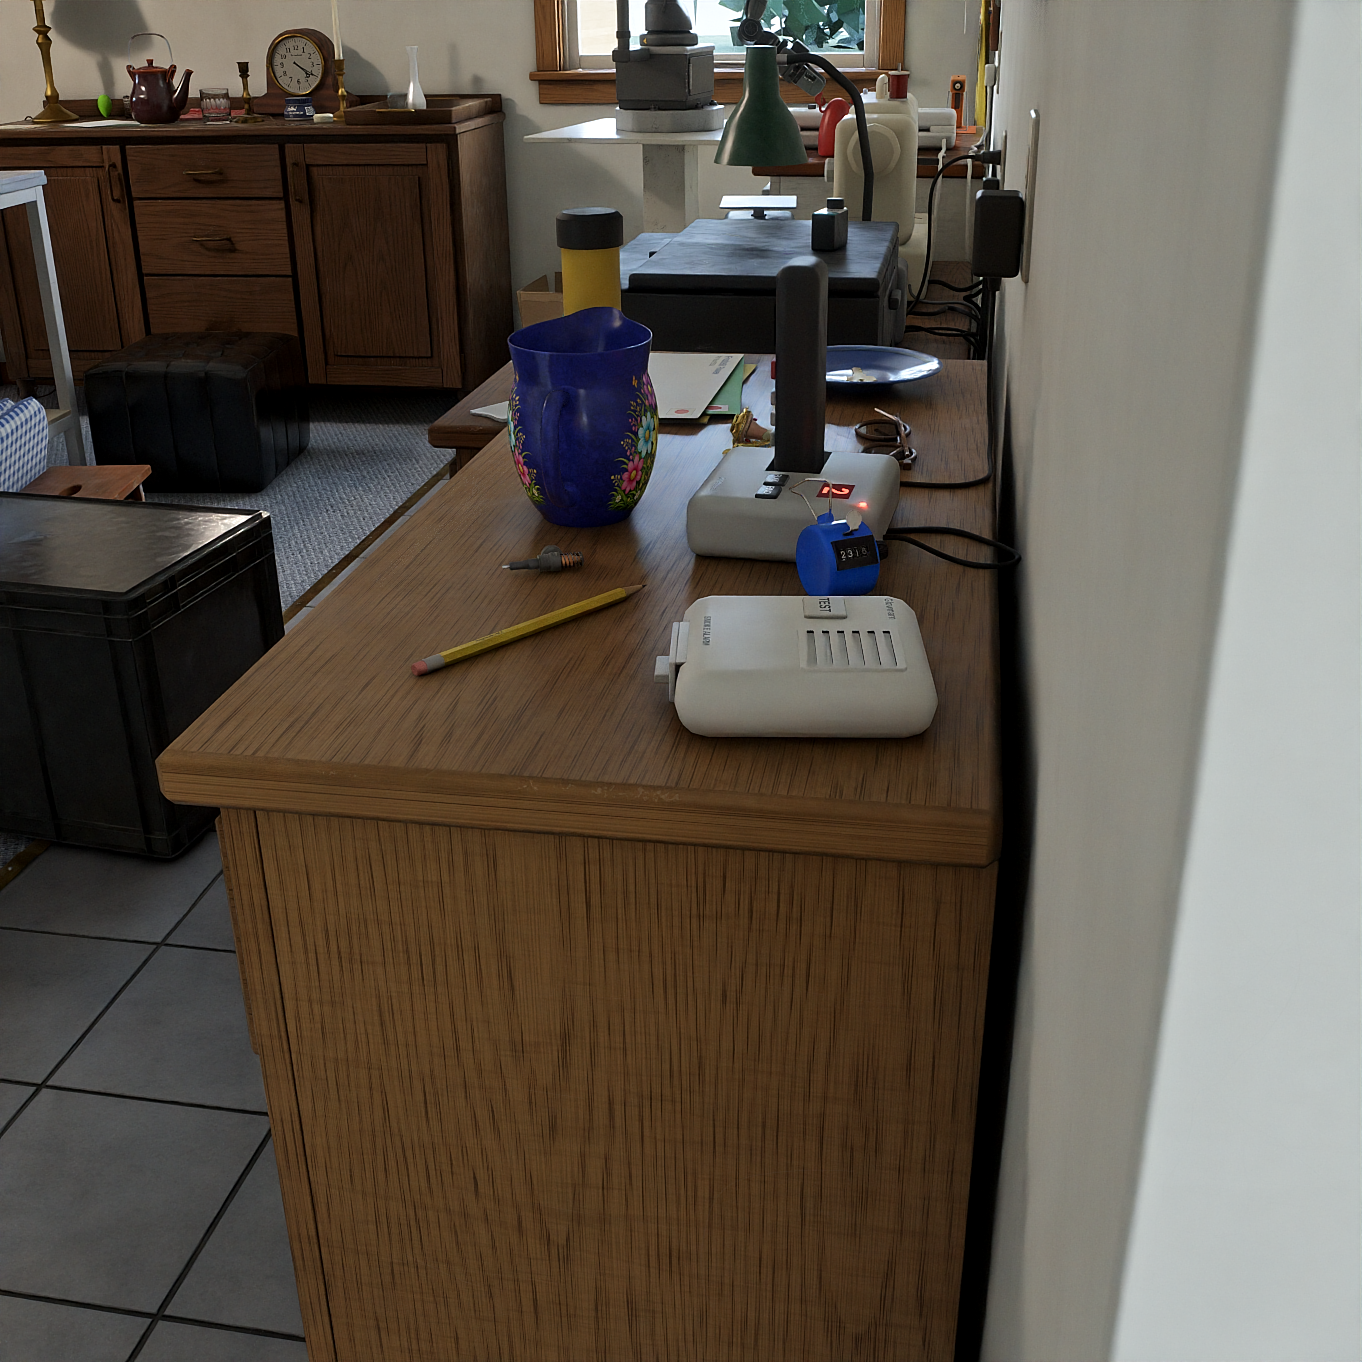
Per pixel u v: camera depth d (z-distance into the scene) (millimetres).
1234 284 258
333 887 767
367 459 4287
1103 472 469
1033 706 751
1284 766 278
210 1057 1895
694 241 1857
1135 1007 325
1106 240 501
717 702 726
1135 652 364
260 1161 1725
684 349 1679
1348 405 250
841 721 727
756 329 1657
